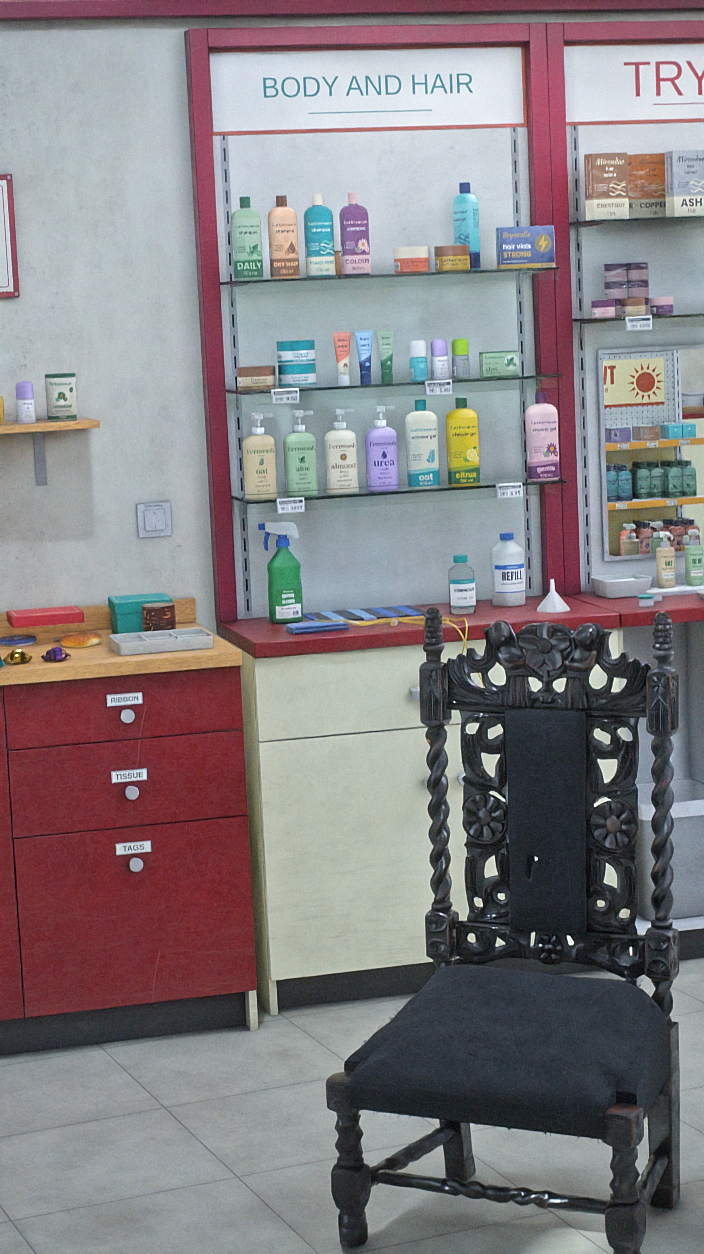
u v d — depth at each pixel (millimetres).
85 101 5609
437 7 5746
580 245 5940
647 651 6140
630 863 4253
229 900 5393
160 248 5697
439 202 5835
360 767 5533
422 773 5574
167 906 5357
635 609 5685
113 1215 4391
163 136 5666
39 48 5567
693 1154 4565
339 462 5657
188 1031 5474
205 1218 4356
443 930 4403
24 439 5671
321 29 5669
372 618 5722
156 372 5732
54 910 5292
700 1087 4942
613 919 4277
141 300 5701
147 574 5788
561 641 4263
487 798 4365
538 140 5841
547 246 5720
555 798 4271
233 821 5372
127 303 5694
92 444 5714
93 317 5677
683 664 6170
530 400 5959
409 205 5817
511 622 5569
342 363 5629
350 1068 4189
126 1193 4497
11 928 5272
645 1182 4117
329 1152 4664
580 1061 4000
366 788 5543
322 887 5546
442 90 5801
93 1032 5416
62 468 5703
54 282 5643
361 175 5777
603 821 4263
